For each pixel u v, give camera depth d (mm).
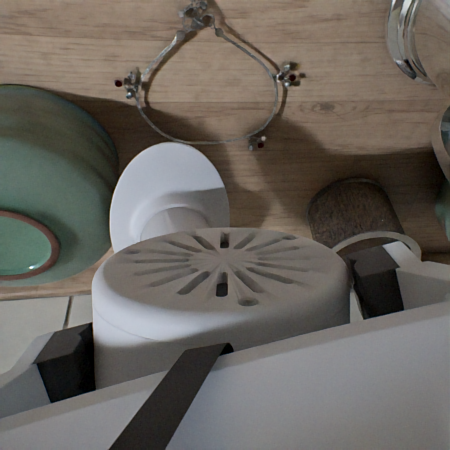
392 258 118
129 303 107
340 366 70
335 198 374
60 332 128
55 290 405
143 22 279
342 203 368
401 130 355
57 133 275
